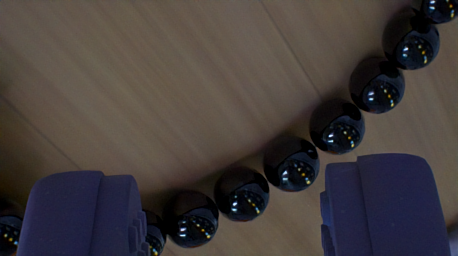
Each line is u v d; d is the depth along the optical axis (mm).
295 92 254
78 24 207
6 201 223
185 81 233
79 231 123
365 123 260
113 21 210
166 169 250
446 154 308
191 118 242
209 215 253
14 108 213
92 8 205
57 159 230
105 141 233
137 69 223
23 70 208
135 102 229
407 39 246
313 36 243
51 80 213
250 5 226
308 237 302
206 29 225
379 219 122
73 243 122
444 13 240
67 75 214
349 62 256
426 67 273
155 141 241
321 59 250
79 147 230
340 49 251
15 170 226
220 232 279
